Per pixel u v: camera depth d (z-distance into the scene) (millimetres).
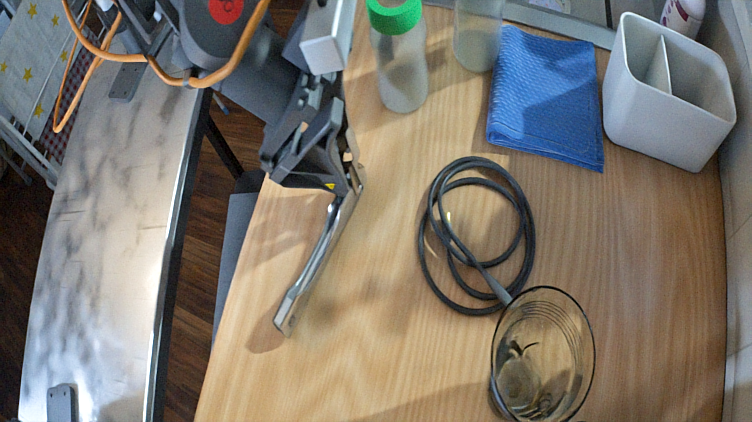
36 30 898
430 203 443
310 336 426
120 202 534
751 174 316
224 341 438
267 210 486
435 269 429
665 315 362
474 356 392
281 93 323
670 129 372
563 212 425
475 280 417
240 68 303
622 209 412
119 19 296
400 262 438
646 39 395
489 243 428
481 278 417
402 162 478
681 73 399
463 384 384
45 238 548
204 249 1539
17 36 826
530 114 462
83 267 509
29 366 468
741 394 275
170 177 529
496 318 400
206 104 608
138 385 432
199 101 584
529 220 425
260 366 423
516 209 433
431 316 413
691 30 412
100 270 500
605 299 384
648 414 332
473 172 459
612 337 369
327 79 316
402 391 392
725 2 372
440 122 488
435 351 400
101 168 568
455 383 386
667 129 375
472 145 471
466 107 489
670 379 338
